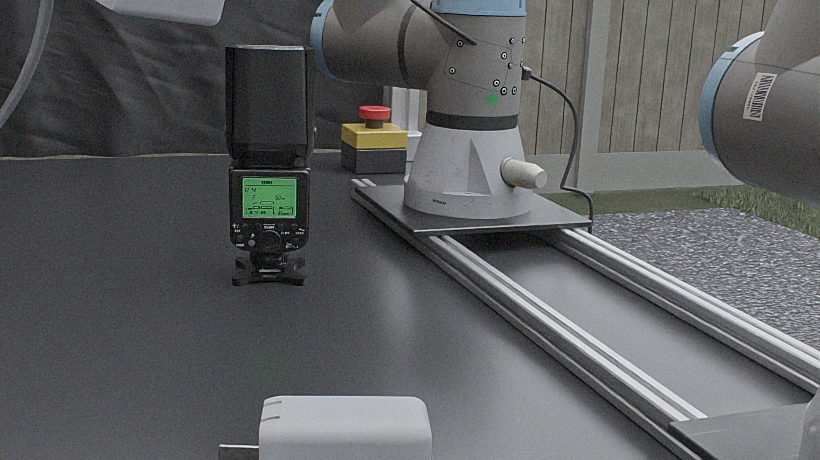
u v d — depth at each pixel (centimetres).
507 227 87.3
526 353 64.5
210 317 68.7
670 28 491.3
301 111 73.1
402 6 92.0
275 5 127.1
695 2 492.5
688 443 47.7
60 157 403.7
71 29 119.7
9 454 48.6
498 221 88.6
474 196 88.6
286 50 71.4
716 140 53.4
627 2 478.7
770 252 400.2
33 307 69.2
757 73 50.2
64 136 123.0
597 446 52.0
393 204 93.4
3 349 61.5
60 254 81.9
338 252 85.9
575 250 86.9
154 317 68.2
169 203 101.0
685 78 502.4
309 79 73.0
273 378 58.9
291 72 72.0
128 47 121.4
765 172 50.3
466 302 74.2
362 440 37.6
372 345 64.8
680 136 511.6
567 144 487.9
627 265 78.8
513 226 87.5
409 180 92.5
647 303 75.7
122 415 53.3
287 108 72.6
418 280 79.0
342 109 134.3
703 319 70.1
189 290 74.2
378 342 65.4
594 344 61.1
